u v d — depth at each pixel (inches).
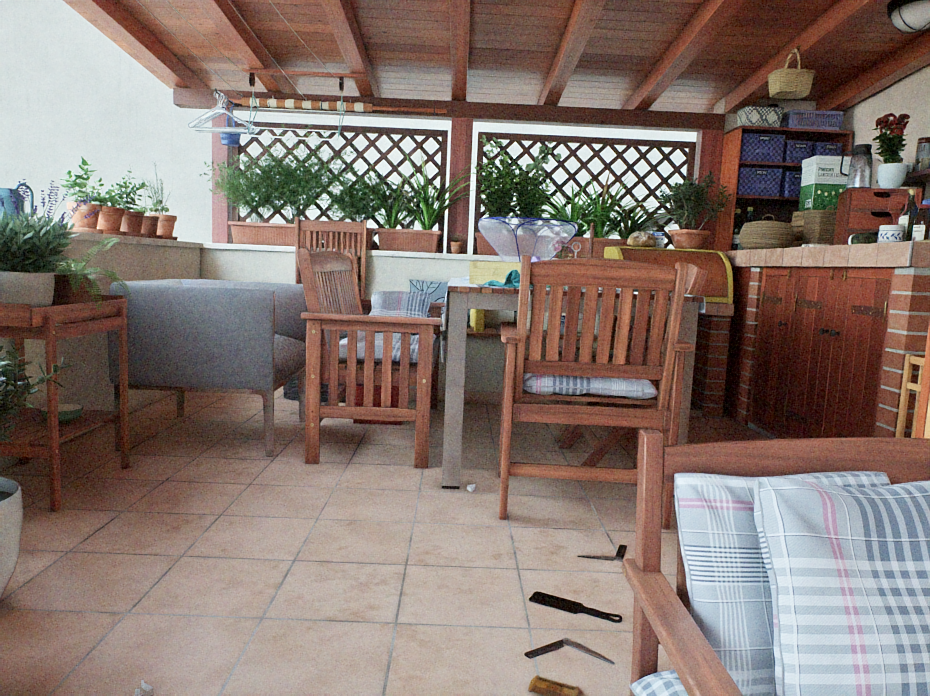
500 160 179.77
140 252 144.34
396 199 178.48
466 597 69.71
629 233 181.89
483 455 122.29
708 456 46.01
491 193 178.73
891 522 37.46
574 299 87.25
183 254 166.87
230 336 112.34
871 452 46.20
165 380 113.09
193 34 158.33
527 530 88.24
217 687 53.44
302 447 122.25
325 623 63.54
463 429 140.99
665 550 83.81
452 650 60.02
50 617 62.47
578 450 128.55
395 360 113.71
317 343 110.03
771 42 149.14
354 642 60.59
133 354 112.40
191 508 90.68
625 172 185.92
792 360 136.28
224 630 61.59
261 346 112.81
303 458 115.57
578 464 119.28
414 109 179.74
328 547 80.32
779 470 46.04
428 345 110.21
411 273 179.39
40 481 98.50
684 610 40.45
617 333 88.42
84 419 99.55
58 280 97.27
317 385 110.88
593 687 55.59
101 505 90.32
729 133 179.21
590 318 87.95
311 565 75.41
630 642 62.60
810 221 158.43
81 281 98.38
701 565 41.81
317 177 178.49
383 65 172.38
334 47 162.32
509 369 88.93
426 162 185.19
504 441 90.12
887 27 139.72
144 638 59.76
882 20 136.81
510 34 150.85
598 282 86.13
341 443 126.07
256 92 180.64
